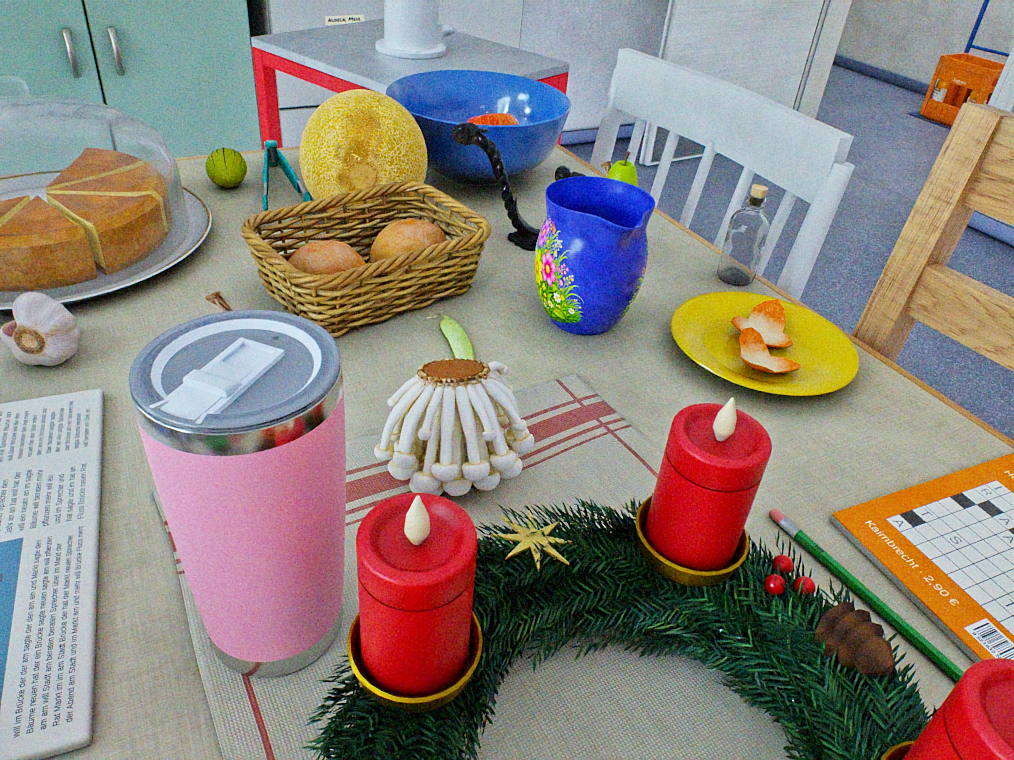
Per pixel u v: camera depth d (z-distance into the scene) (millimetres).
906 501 535
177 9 1968
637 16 3147
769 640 385
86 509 474
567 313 669
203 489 309
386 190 767
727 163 3276
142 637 414
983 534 514
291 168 903
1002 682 268
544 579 395
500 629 366
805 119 823
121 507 488
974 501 540
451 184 961
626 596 407
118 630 416
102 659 402
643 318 727
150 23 1957
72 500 479
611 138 1090
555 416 593
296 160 989
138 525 477
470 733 349
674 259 834
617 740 384
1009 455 585
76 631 405
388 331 677
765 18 3077
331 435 330
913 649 443
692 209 989
